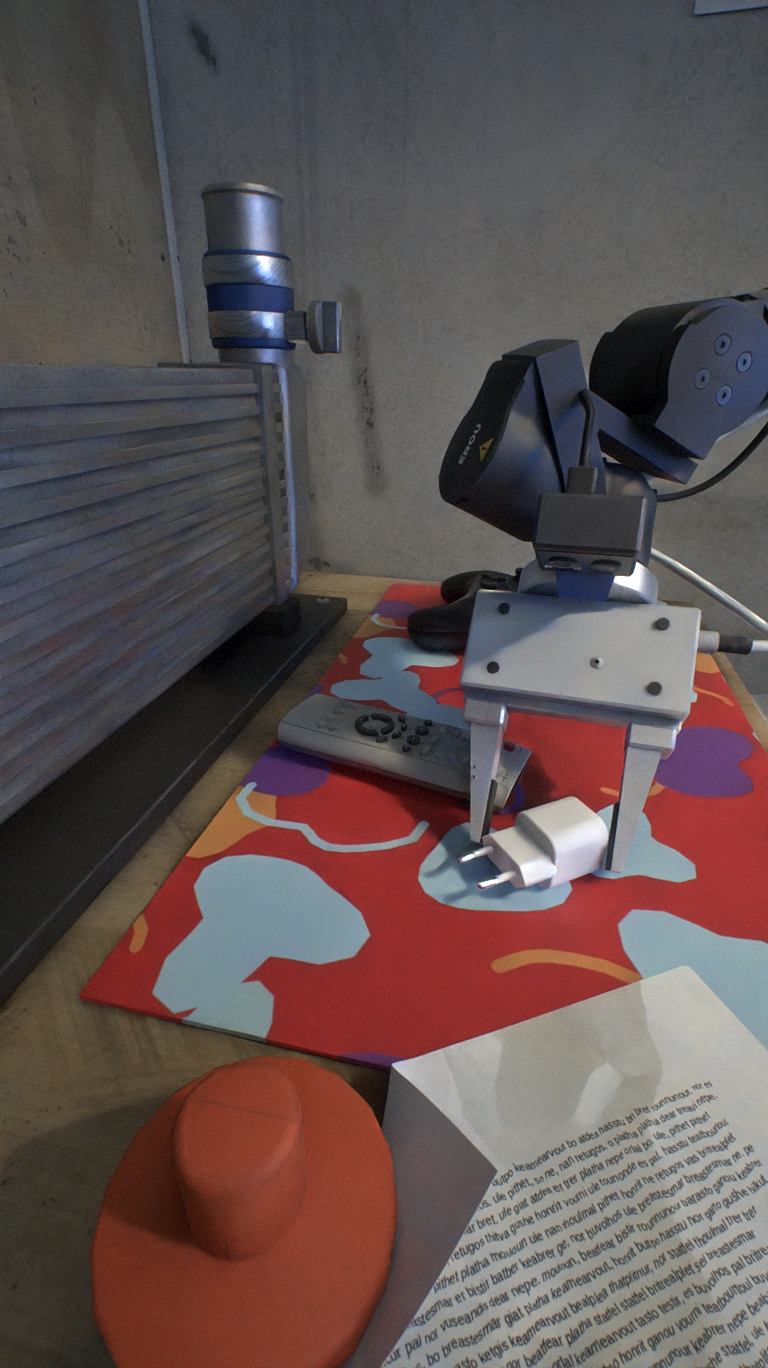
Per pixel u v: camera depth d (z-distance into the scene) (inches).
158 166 33.76
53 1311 6.42
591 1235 7.04
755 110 28.29
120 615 13.31
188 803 13.98
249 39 31.08
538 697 12.39
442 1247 5.42
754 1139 7.84
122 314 32.18
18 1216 7.14
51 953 10.35
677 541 37.16
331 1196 5.85
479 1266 6.78
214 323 19.54
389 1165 6.19
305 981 9.79
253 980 9.79
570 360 10.97
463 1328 6.34
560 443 11.47
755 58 27.56
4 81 24.15
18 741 10.95
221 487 16.66
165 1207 5.75
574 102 29.50
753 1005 9.54
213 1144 5.15
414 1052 8.80
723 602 12.98
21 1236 6.97
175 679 15.52
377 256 34.02
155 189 33.58
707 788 14.57
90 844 11.86
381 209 33.03
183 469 14.80
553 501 10.00
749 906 11.33
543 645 12.47
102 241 30.20
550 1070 8.57
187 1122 5.30
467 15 28.97
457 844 12.70
